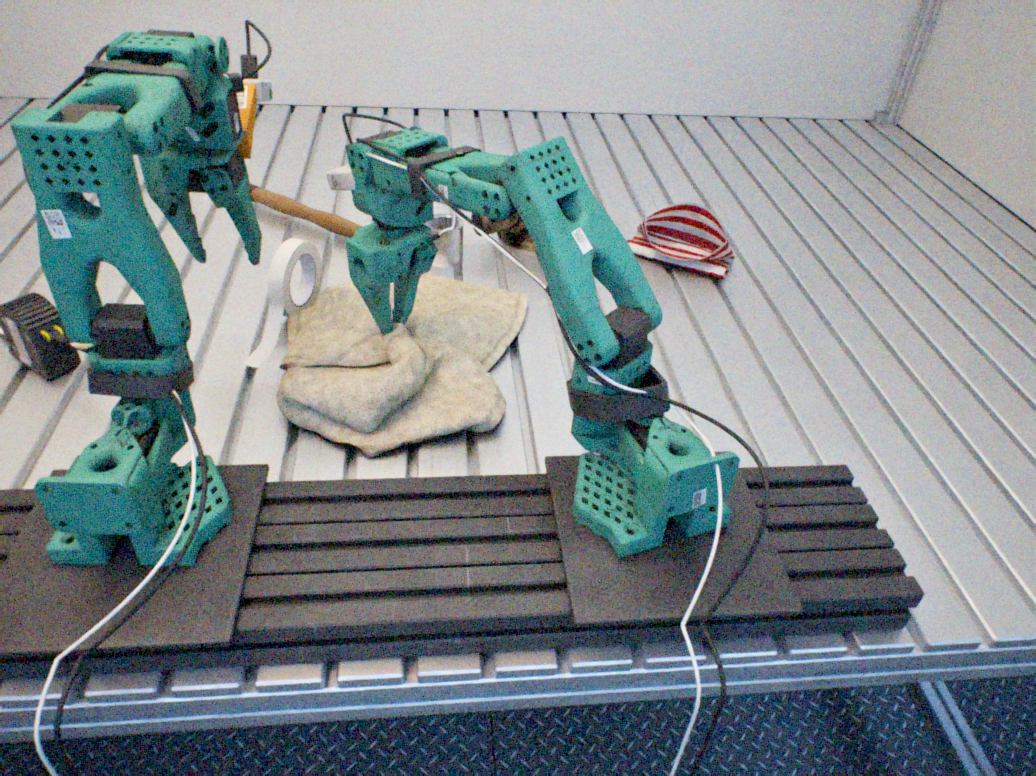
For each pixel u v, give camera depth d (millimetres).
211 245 897
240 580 484
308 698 496
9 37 1166
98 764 1292
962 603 572
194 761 1305
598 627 508
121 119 412
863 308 878
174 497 513
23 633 446
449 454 650
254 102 607
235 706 493
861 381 768
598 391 516
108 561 489
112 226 430
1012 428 724
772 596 499
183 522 439
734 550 528
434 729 1374
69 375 700
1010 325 868
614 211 1033
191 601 470
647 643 520
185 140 563
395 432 646
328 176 670
